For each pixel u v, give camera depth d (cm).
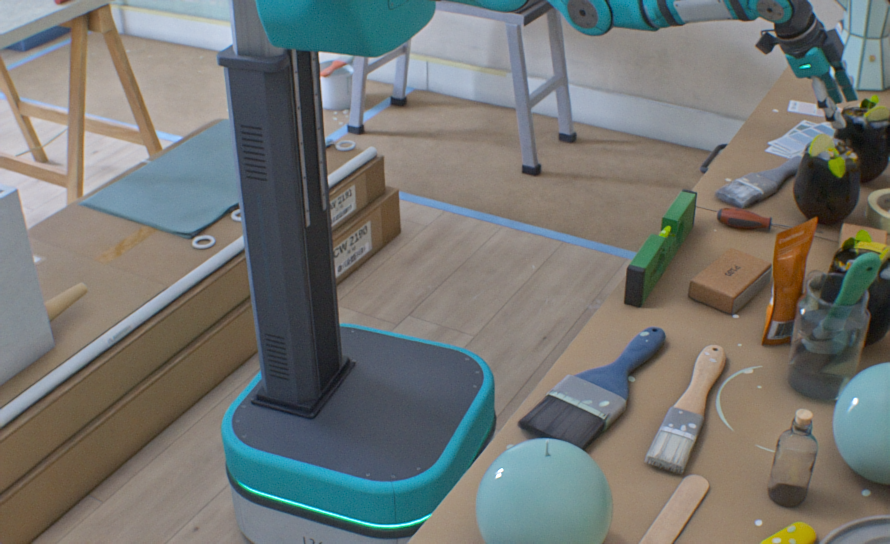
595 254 290.4
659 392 116.2
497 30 366.6
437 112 373.6
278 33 150.2
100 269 238.1
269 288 181.2
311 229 180.0
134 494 212.2
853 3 185.5
